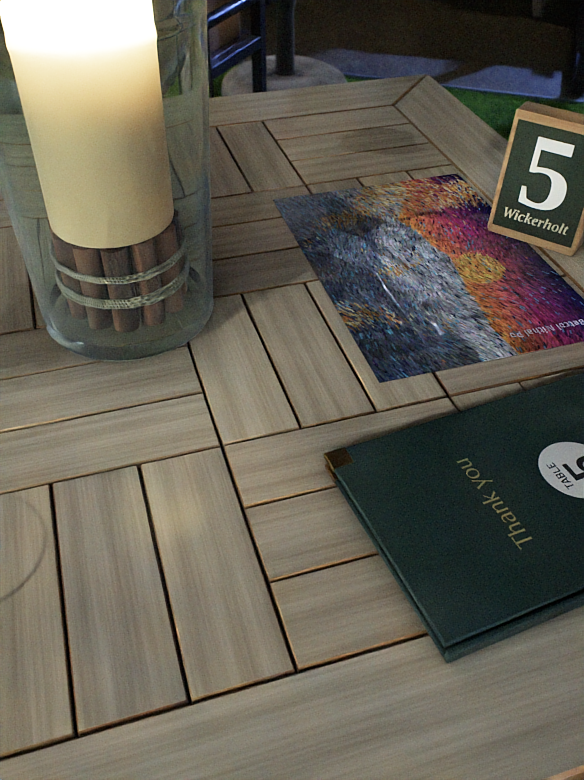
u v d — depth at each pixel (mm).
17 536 376
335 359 479
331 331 503
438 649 331
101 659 328
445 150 701
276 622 342
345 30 3251
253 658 329
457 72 2896
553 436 416
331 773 294
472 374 469
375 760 298
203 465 412
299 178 659
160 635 337
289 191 641
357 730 307
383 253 570
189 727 307
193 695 317
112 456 416
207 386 459
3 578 358
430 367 473
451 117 757
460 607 337
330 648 333
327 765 296
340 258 564
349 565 365
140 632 338
